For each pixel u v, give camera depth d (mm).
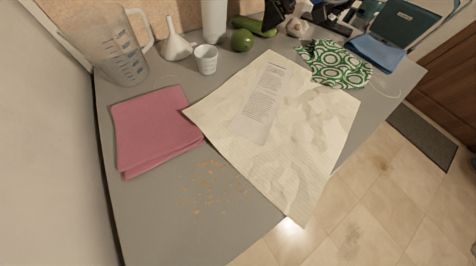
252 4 492
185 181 223
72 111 254
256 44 414
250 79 332
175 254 173
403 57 402
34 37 229
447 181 964
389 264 732
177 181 223
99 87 329
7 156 124
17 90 163
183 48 368
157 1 343
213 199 209
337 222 867
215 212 200
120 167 222
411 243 778
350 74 337
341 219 875
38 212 128
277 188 215
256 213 199
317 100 304
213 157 243
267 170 230
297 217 189
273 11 342
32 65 202
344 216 883
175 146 241
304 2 608
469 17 852
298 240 826
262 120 278
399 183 976
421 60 1176
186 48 375
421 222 834
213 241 181
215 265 167
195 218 196
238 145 252
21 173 130
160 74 348
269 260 778
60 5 252
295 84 329
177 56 368
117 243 205
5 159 122
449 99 1112
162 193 213
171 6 369
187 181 223
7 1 196
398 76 353
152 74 349
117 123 264
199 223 193
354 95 314
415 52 1197
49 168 162
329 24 464
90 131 282
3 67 155
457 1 624
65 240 139
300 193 210
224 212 199
